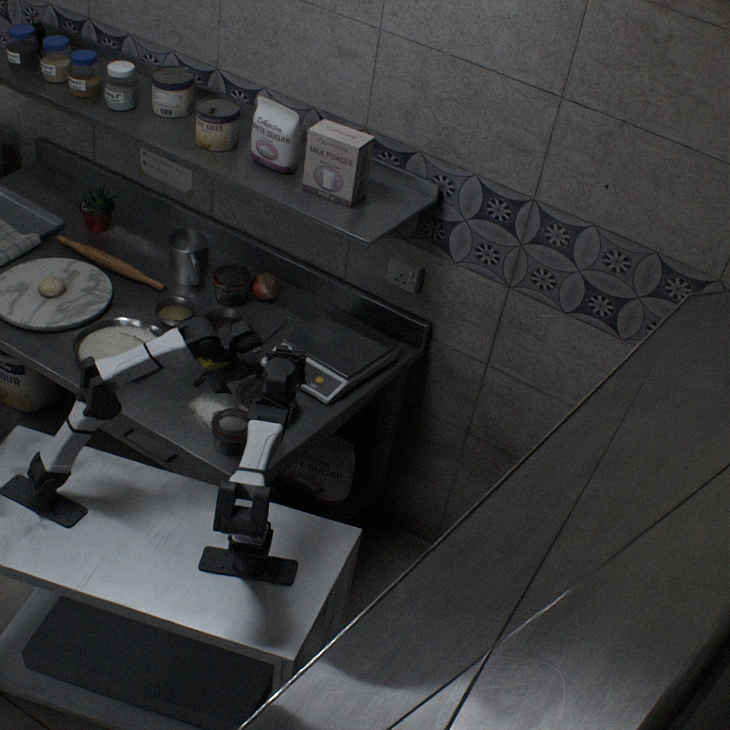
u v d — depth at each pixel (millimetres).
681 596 982
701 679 416
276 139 2729
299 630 2459
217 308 3180
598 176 2521
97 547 2567
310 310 3211
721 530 1050
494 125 2596
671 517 1100
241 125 2959
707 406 1289
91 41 3154
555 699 917
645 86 2318
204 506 2687
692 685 419
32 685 3032
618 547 1088
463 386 3190
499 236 2790
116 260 3229
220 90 3022
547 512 1214
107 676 2973
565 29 2341
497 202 2729
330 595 2584
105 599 2467
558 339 2884
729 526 1051
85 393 2441
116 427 2992
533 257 2769
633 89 2338
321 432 2901
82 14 3142
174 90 2888
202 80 3037
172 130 2913
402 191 2802
